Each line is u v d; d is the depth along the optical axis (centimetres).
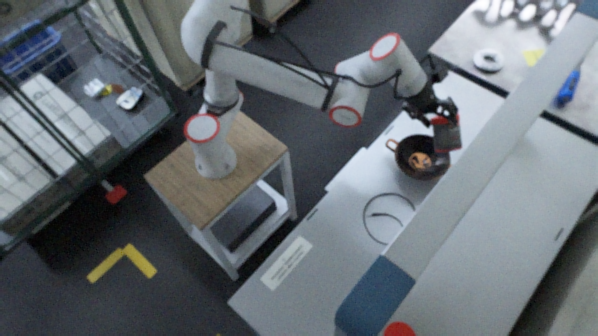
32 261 207.3
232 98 134.9
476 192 68.3
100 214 218.0
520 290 109.2
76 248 209.3
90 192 225.1
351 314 60.9
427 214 66.9
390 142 134.6
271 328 108.2
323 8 287.4
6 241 191.6
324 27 278.0
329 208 124.2
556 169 126.1
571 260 130.1
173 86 259.9
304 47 269.9
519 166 127.3
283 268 115.9
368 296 60.8
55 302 196.3
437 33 268.6
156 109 210.1
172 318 189.2
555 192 122.4
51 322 191.8
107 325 189.5
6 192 189.0
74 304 195.2
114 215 217.2
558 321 106.2
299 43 272.0
